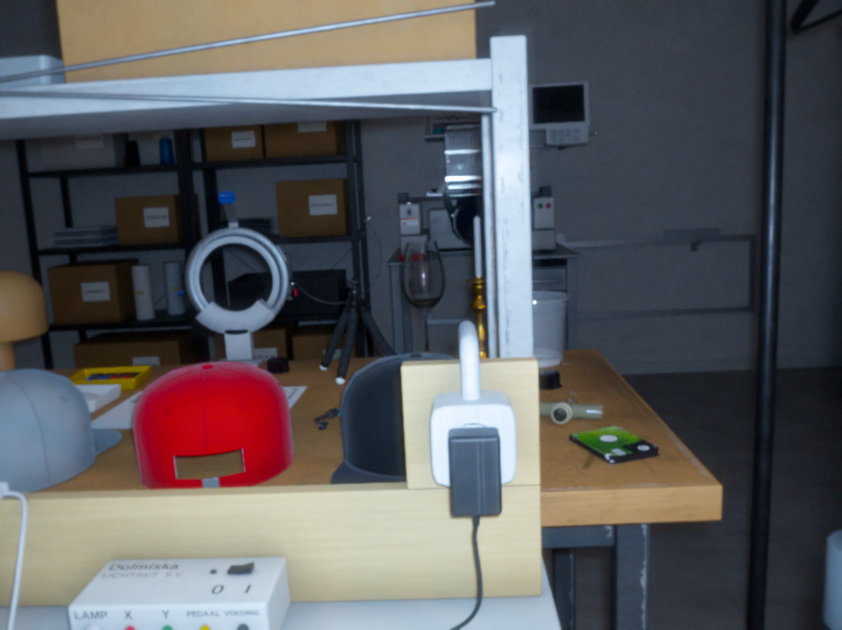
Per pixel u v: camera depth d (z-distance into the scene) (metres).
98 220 4.558
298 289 4.139
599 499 0.820
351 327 1.335
